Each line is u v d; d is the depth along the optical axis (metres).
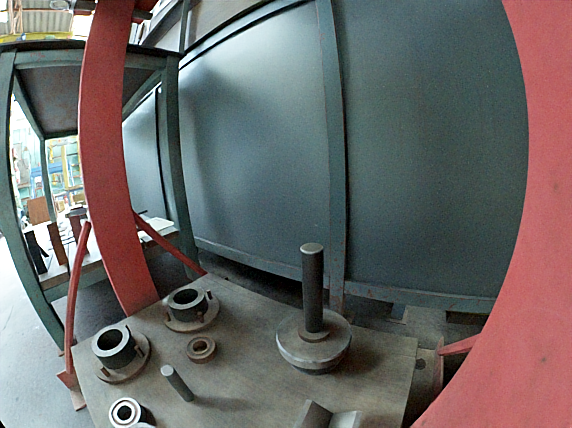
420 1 0.245
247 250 0.656
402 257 0.409
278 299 0.628
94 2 0.156
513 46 0.178
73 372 0.193
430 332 0.410
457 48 0.247
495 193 0.280
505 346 0.051
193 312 0.318
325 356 0.207
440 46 0.264
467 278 0.336
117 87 0.268
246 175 0.581
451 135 0.306
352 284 0.474
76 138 3.606
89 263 0.388
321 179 0.467
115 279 0.300
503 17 0.163
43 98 0.361
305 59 0.411
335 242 0.471
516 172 0.247
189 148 0.704
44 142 0.677
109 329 0.221
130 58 0.414
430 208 0.358
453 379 0.092
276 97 0.473
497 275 0.297
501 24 0.173
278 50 0.436
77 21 1.817
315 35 0.381
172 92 0.571
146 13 0.270
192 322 0.315
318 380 0.217
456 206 0.329
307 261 0.212
